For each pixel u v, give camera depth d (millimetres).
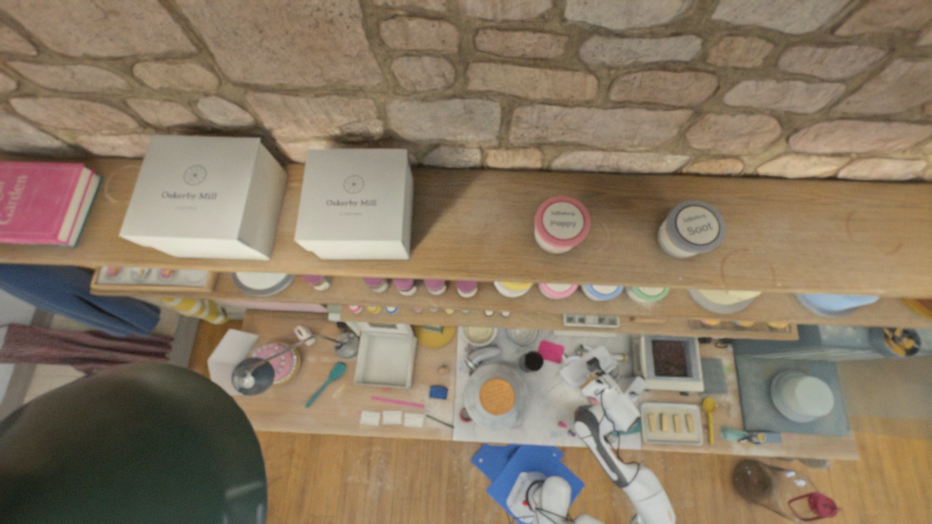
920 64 499
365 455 2391
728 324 1248
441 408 1607
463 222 732
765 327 1265
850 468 2331
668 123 630
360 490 2336
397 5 455
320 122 659
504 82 556
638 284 698
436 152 735
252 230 648
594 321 1274
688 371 1546
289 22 476
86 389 374
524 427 1582
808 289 686
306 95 605
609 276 697
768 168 741
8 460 315
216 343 2602
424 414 1602
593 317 1277
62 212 701
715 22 456
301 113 636
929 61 494
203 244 634
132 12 474
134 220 619
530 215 734
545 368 1647
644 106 599
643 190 745
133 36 510
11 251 729
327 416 1605
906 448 2358
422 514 2295
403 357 1666
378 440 2415
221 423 391
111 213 748
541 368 1647
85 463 320
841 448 1542
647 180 751
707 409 1586
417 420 1594
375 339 1690
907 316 969
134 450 339
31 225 695
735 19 452
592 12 451
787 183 745
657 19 456
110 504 312
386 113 633
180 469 346
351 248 648
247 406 1621
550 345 1671
